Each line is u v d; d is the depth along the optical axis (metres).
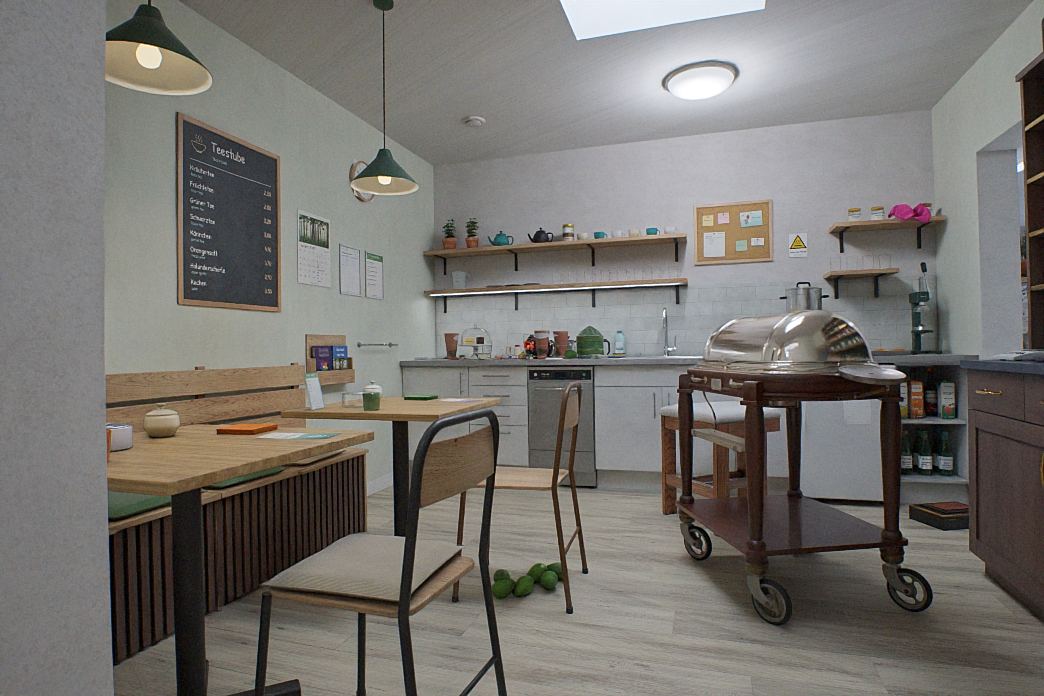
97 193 0.793
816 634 1.923
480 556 1.454
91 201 0.785
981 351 3.216
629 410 3.873
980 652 1.771
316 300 3.433
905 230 3.892
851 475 3.437
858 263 3.979
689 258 4.319
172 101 2.500
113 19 2.239
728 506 2.599
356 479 3.044
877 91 3.568
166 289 2.465
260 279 2.991
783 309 4.115
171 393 2.427
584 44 2.988
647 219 4.411
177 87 1.598
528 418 4.096
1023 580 1.975
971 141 3.272
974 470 2.352
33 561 0.705
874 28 2.843
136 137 2.335
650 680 1.680
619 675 1.710
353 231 3.808
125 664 1.787
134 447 1.463
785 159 4.119
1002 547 2.138
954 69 3.272
